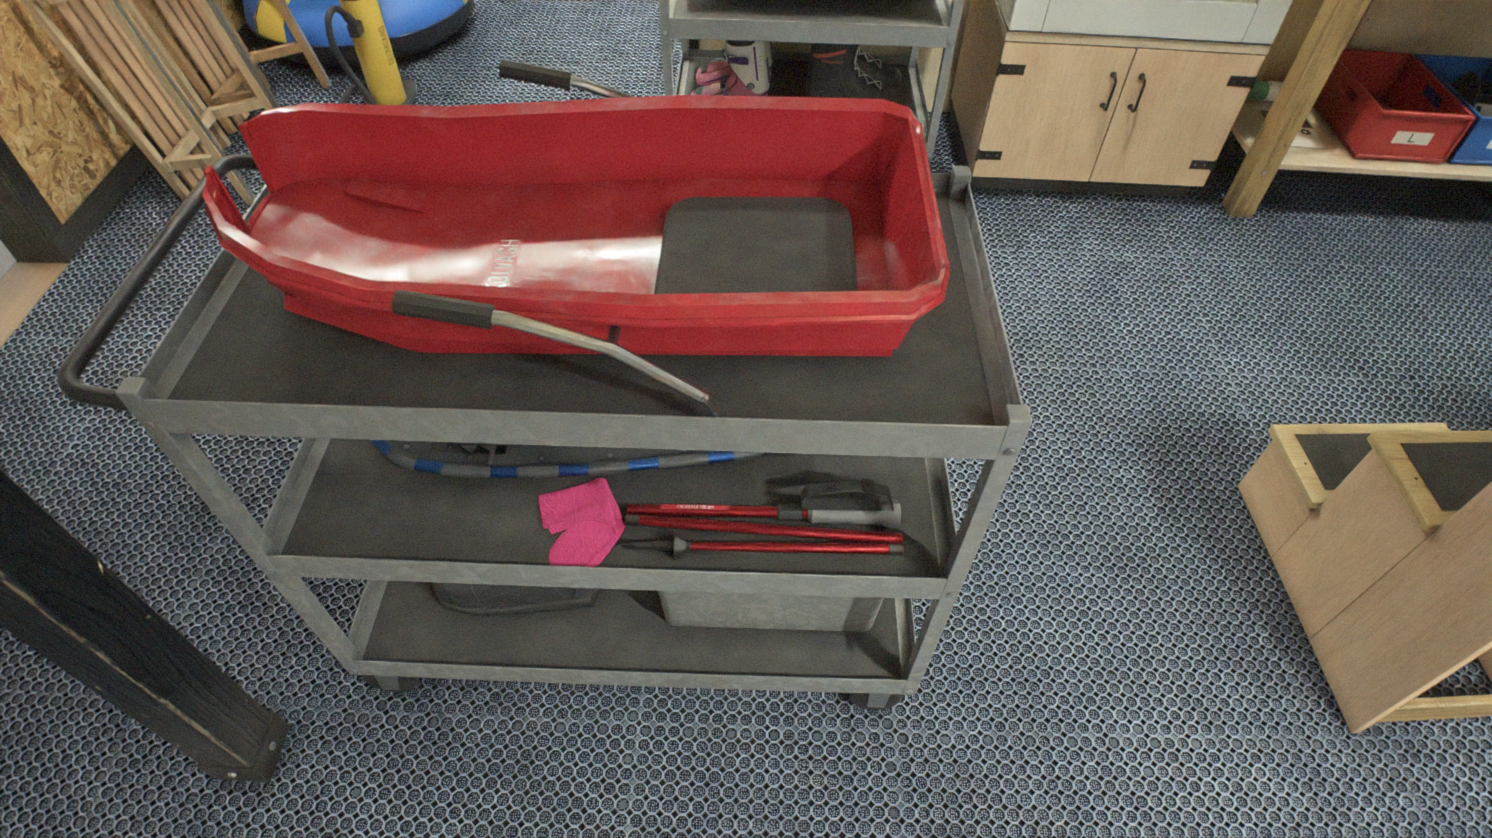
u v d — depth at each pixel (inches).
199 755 55.84
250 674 64.76
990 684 65.80
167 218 101.27
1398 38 108.96
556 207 44.19
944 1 94.28
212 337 39.76
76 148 96.47
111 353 86.48
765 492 50.50
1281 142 97.37
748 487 50.71
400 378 38.30
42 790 58.67
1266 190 109.95
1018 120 98.17
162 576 70.01
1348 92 110.06
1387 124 97.29
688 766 61.33
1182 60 91.83
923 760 62.33
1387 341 91.98
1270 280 97.88
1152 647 67.93
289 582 48.15
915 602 70.30
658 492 50.33
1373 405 85.70
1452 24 107.11
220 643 66.45
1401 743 62.86
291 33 117.97
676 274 39.70
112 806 58.20
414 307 31.29
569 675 56.91
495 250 42.35
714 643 58.93
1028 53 91.90
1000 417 37.55
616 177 44.90
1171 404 84.86
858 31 88.48
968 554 43.59
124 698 48.13
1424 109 103.35
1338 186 111.22
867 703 62.86
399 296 31.23
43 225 91.92
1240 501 77.34
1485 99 98.91
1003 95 95.82
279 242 39.03
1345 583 64.11
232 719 55.13
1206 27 88.70
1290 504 70.72
